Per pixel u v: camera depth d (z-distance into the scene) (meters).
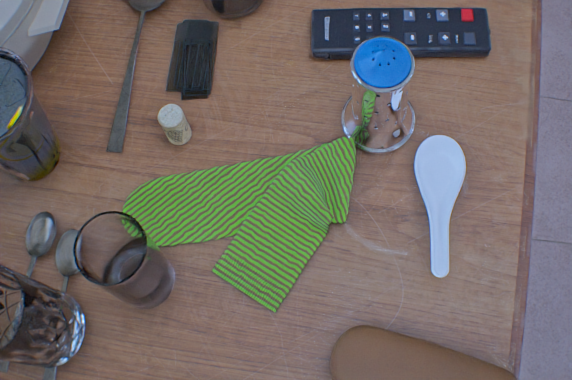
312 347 0.616
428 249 0.638
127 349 0.626
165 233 0.657
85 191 0.680
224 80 0.710
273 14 0.733
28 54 0.689
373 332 0.584
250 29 0.728
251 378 0.610
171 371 0.617
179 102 0.706
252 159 0.679
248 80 0.708
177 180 0.675
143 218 0.663
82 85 0.720
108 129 0.701
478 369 0.566
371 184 0.663
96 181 0.683
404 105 0.623
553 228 1.400
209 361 0.618
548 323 1.337
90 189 0.681
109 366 0.621
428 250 0.638
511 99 0.682
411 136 0.676
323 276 0.637
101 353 0.626
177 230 0.657
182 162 0.683
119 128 0.696
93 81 0.721
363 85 0.579
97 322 0.636
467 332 0.611
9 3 0.635
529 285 1.365
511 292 0.620
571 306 1.344
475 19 0.693
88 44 0.737
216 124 0.694
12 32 0.646
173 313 0.634
